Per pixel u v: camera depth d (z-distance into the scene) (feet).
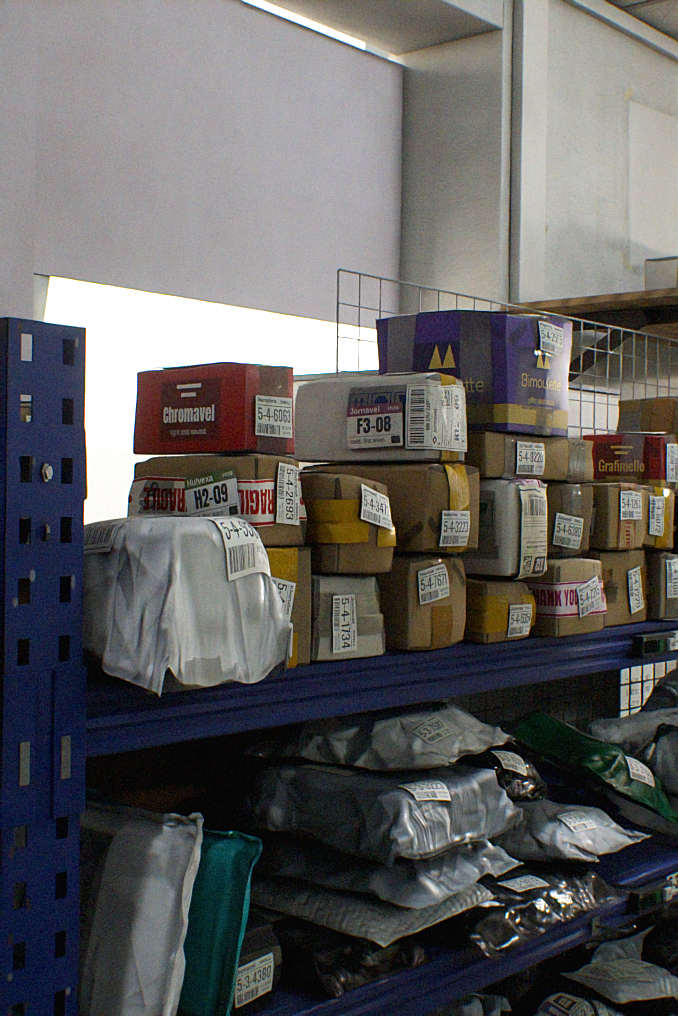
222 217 9.064
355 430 5.037
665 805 6.614
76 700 3.810
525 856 5.920
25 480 3.836
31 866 3.715
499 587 5.322
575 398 8.652
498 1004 6.495
